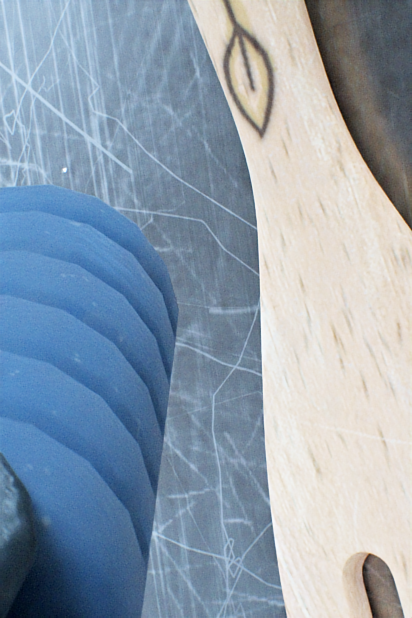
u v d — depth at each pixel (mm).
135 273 87
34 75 286
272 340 253
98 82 278
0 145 292
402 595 246
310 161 245
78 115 281
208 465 273
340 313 246
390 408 243
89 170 281
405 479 243
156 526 280
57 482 64
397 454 243
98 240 87
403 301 239
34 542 58
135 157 275
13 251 82
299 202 247
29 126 288
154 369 82
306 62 245
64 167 284
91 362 74
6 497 58
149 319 85
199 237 269
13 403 68
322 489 252
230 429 269
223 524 272
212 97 265
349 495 249
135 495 70
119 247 88
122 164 277
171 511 278
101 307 80
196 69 266
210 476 273
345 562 251
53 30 283
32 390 69
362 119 250
